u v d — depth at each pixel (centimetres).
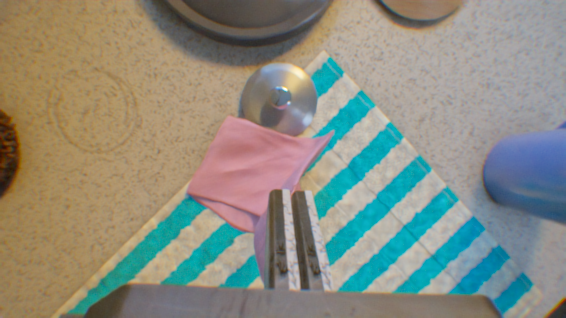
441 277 27.5
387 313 6.5
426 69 26.8
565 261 28.3
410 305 6.8
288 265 8.8
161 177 26.5
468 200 27.6
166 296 6.3
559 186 19.5
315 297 6.7
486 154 27.4
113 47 25.7
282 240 9.8
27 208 26.3
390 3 25.5
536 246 28.1
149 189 26.5
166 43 25.9
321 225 26.8
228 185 25.8
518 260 28.1
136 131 26.2
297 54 26.3
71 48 25.6
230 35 23.8
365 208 26.9
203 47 26.0
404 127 27.0
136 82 26.0
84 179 26.3
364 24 26.4
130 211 26.6
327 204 26.7
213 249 26.6
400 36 26.5
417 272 27.4
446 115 27.1
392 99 26.8
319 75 26.1
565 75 27.2
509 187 24.2
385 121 26.5
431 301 6.9
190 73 26.1
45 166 26.1
